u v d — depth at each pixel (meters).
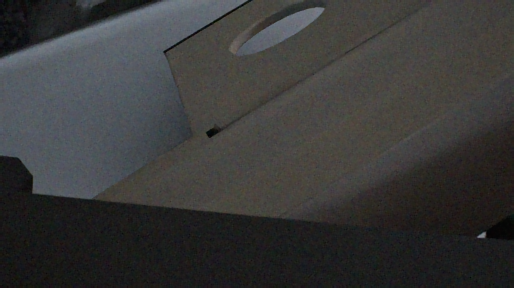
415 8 0.106
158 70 0.348
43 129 0.337
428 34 0.105
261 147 0.103
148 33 0.346
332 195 0.089
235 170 0.102
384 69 0.104
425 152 0.090
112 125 0.344
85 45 0.340
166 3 0.347
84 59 0.340
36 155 0.337
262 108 0.104
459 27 0.105
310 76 0.104
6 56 0.333
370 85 0.104
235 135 0.103
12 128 0.334
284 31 0.360
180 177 0.102
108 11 0.842
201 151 0.103
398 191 0.090
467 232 0.096
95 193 0.344
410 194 0.090
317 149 0.099
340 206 0.089
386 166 0.090
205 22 0.351
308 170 0.096
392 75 0.104
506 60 0.097
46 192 0.339
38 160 0.338
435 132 0.090
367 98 0.104
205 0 0.351
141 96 0.347
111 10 0.842
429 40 0.105
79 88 0.340
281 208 0.094
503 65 0.097
